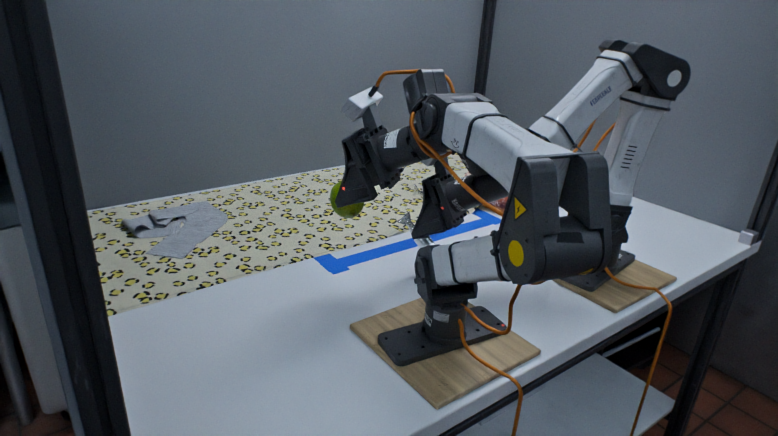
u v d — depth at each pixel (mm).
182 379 709
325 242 1104
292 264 1013
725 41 1183
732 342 1868
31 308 1330
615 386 1488
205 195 1320
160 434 621
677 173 1327
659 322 1844
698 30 1223
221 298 894
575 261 501
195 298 891
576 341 822
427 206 944
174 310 856
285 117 1421
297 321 841
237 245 1075
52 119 303
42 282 330
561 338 827
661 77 836
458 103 649
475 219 1249
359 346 789
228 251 1050
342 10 1409
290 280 957
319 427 641
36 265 325
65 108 305
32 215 315
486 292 946
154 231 1113
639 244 1157
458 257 677
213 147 1332
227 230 1139
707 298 1909
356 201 803
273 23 1311
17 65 285
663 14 1279
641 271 1021
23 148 299
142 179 1257
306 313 863
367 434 634
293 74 1391
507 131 568
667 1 1265
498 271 568
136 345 770
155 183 1279
